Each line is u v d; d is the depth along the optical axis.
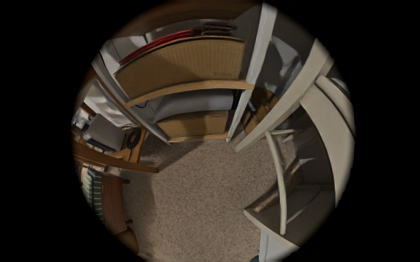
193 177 0.363
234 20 0.082
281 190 0.120
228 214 0.264
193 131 0.354
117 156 0.226
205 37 0.062
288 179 0.321
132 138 0.284
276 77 0.283
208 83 0.140
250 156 0.419
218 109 0.256
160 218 0.221
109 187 0.128
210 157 0.414
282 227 0.063
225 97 0.216
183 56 0.087
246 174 0.367
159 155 0.415
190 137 0.396
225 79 0.140
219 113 0.274
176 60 0.091
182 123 0.289
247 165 0.391
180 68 0.107
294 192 0.267
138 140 0.274
